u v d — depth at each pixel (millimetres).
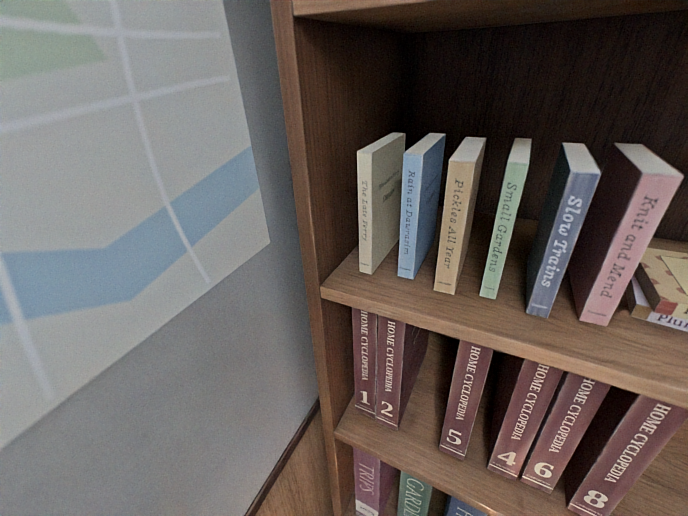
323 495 699
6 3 151
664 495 446
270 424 442
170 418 284
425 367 636
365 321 446
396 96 488
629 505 437
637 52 379
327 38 298
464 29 440
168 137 230
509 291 361
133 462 260
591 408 355
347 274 401
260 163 323
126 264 221
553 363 290
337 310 446
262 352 391
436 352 667
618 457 360
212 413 332
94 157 192
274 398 438
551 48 410
